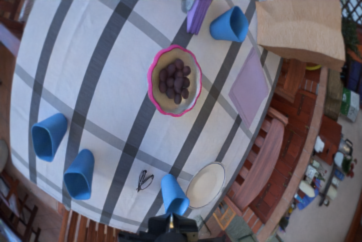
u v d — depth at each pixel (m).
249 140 0.521
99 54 0.233
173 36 0.286
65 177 0.186
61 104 0.220
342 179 0.472
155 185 0.390
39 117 0.193
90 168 0.241
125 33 0.243
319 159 0.937
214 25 0.281
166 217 0.178
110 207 0.350
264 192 0.986
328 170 0.758
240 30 0.265
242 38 0.254
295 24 0.222
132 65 0.271
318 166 0.877
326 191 0.637
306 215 0.861
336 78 0.492
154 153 0.357
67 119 0.236
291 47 0.257
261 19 0.346
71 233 0.372
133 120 0.309
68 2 0.156
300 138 0.821
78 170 0.194
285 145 0.951
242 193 0.549
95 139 0.281
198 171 0.422
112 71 0.257
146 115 0.318
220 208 1.366
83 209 0.312
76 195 0.207
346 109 0.511
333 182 0.597
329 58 0.144
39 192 0.779
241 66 0.391
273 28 0.311
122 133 0.306
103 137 0.289
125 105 0.291
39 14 0.117
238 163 0.533
